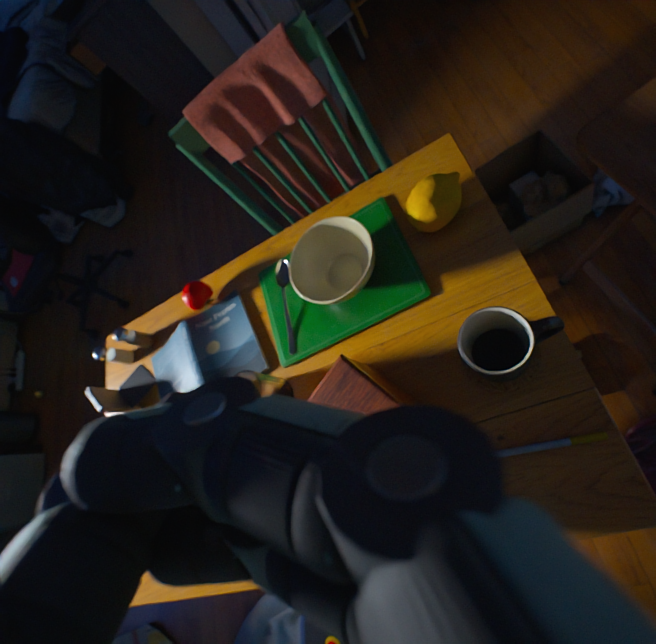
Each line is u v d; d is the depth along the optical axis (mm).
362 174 1061
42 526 70
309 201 1113
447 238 554
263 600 1261
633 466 386
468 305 514
